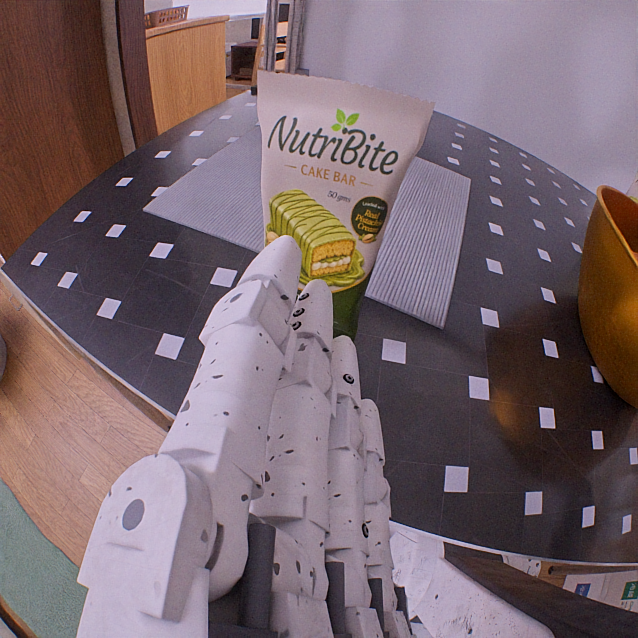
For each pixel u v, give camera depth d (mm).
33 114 365
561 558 161
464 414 234
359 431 85
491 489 200
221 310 61
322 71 665
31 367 879
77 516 649
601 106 396
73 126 488
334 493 64
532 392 249
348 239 164
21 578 433
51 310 244
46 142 441
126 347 236
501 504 193
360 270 180
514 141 600
